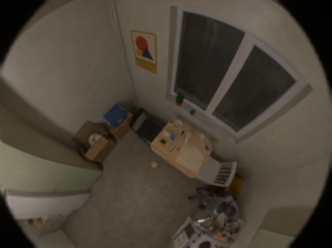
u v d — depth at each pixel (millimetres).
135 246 1428
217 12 414
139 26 871
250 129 1159
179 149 1527
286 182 729
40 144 761
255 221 810
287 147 710
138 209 1806
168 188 1992
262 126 911
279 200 675
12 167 307
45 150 796
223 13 396
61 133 1293
